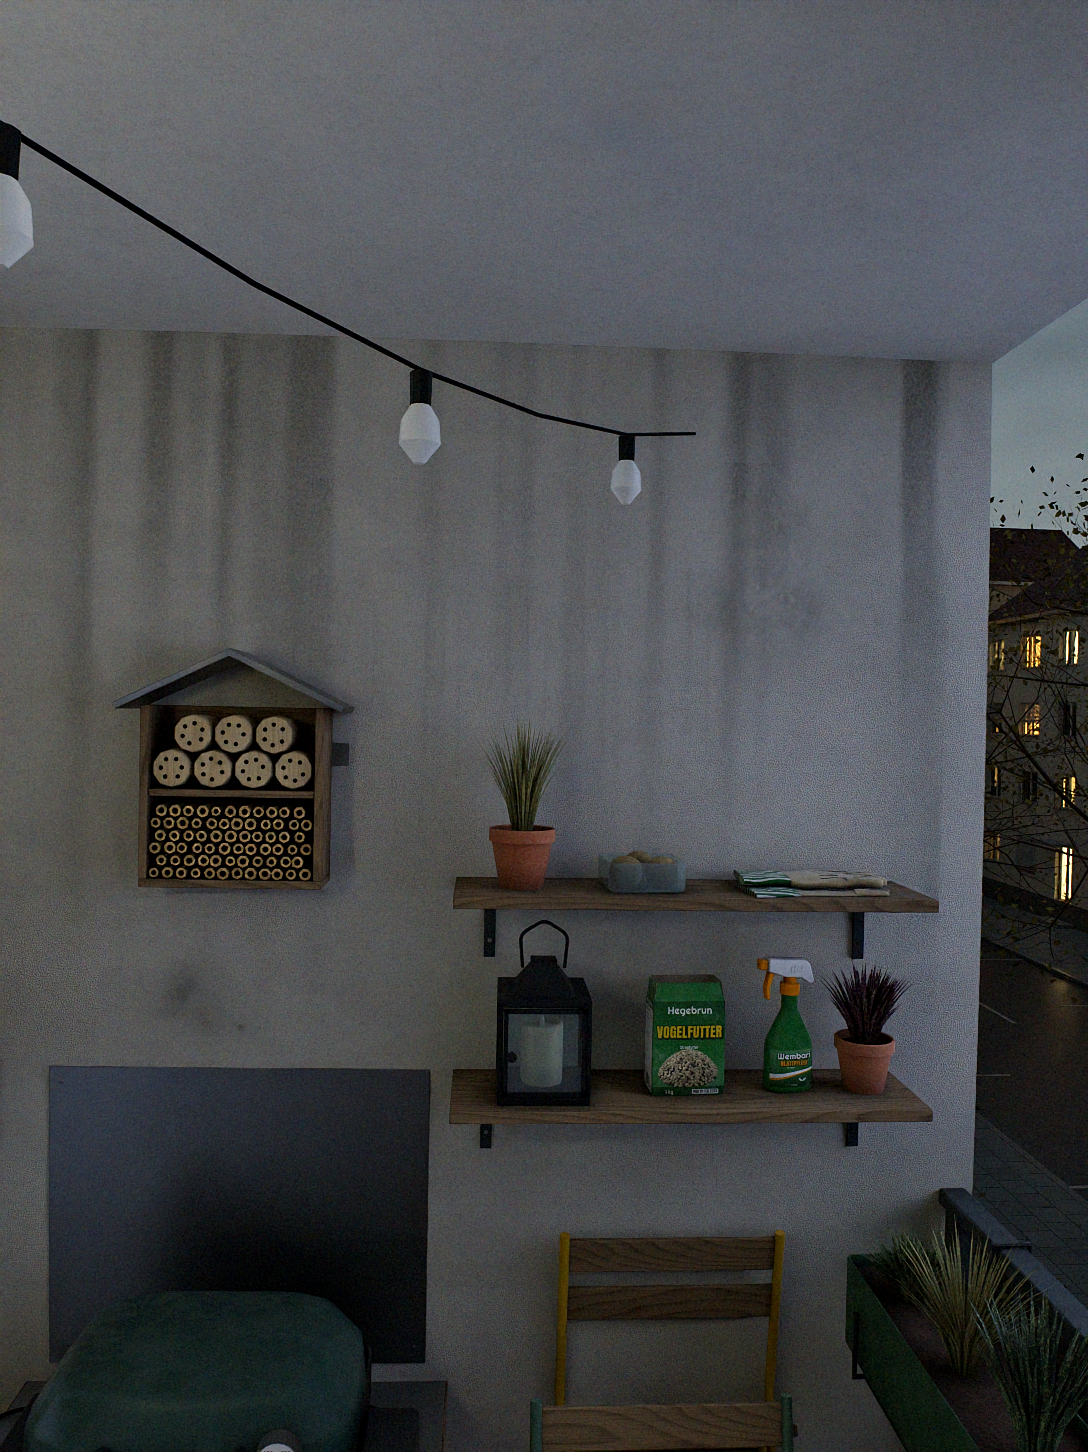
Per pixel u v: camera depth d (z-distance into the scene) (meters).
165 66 1.036
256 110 1.114
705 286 1.557
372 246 1.444
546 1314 1.827
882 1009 1.705
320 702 1.799
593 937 1.827
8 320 1.737
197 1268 1.790
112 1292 1.783
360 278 1.553
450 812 1.812
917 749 1.855
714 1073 1.708
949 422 1.854
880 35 0.968
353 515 1.799
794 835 1.844
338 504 1.798
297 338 1.792
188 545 1.785
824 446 1.842
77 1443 1.335
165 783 1.696
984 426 1.857
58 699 1.775
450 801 1.812
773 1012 1.845
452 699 1.811
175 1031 1.790
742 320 1.688
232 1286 1.794
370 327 1.752
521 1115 1.622
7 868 1.773
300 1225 1.799
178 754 1.697
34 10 0.950
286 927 1.799
